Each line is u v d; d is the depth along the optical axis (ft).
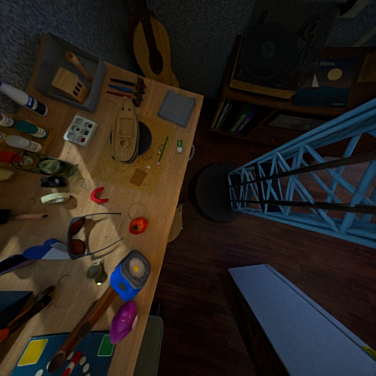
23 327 1.339
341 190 4.352
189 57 3.367
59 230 1.441
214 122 3.630
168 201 1.551
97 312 1.144
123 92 1.710
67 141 1.577
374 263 4.094
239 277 3.360
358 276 4.019
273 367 2.256
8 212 1.432
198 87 4.055
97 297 1.379
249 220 4.041
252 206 4.110
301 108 2.596
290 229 4.082
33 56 1.714
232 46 3.007
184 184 4.071
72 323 1.350
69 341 1.106
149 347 2.587
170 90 1.708
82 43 2.173
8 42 1.574
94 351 1.324
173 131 1.671
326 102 2.616
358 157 0.931
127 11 3.023
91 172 1.543
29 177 1.499
